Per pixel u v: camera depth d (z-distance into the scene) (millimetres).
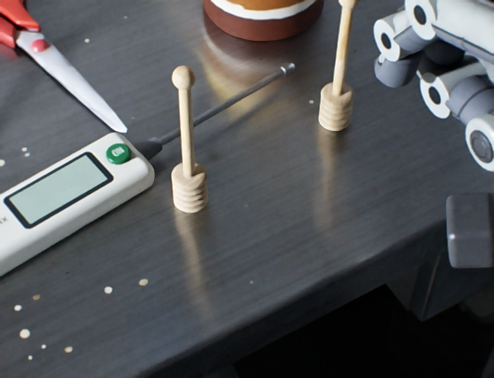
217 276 573
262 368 1232
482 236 366
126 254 582
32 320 555
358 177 618
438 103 522
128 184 592
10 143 632
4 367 538
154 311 559
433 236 603
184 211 599
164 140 619
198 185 581
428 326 1103
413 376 1197
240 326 556
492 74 672
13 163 623
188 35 692
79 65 674
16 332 551
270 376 1226
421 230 594
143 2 712
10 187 611
